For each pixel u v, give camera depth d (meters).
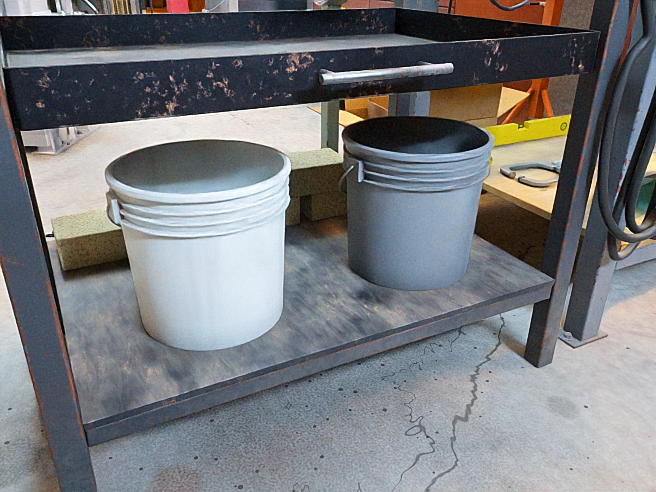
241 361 0.825
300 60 0.665
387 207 0.943
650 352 1.190
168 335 0.844
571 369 1.136
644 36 0.868
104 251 1.077
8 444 0.951
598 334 1.234
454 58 0.764
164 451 0.937
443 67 0.709
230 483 0.881
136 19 1.067
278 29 1.196
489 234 1.695
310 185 1.228
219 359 0.829
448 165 0.899
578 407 1.040
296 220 1.249
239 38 1.166
